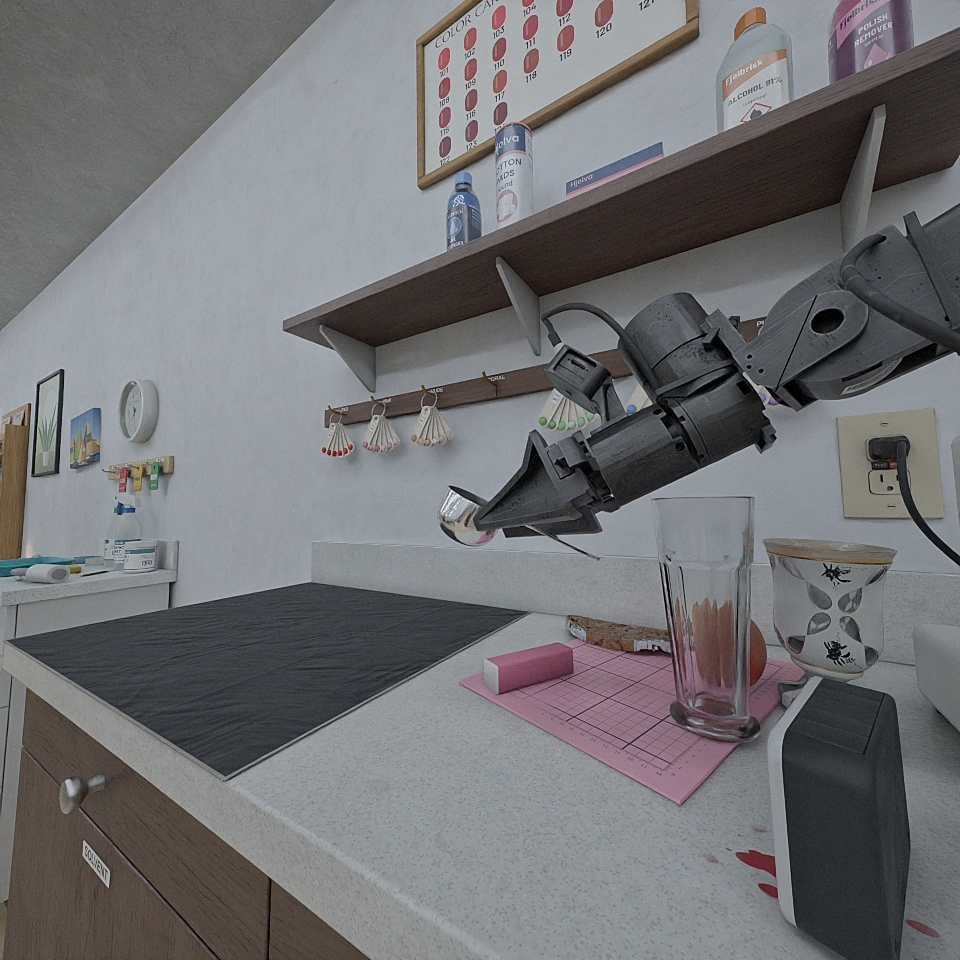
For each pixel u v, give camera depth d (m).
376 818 0.237
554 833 0.225
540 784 0.264
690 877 0.198
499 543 0.743
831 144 0.429
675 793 0.250
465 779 0.269
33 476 2.324
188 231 1.486
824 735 0.176
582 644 0.513
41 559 1.560
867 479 0.483
